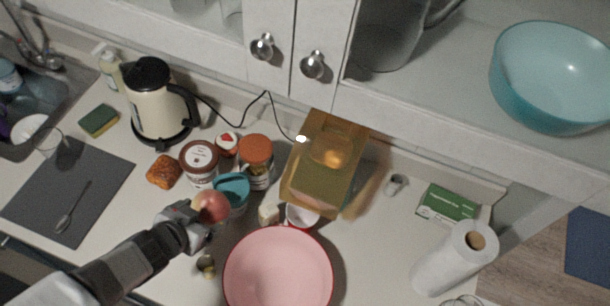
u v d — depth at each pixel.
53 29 1.322
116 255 0.564
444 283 0.938
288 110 1.201
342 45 0.536
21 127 1.348
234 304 0.947
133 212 1.104
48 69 1.316
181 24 0.628
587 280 2.059
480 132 0.573
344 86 0.596
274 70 0.625
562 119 0.559
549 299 2.004
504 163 0.598
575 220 2.218
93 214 1.087
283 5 0.521
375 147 1.174
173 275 1.030
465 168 1.135
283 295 1.020
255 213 1.128
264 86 0.666
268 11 0.538
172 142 1.196
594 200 0.588
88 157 1.169
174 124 1.165
